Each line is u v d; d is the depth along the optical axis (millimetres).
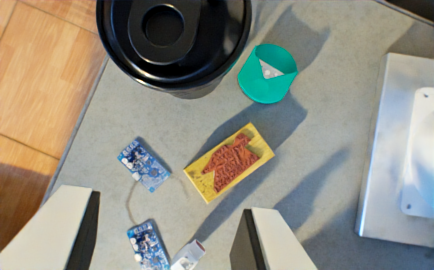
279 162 398
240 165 375
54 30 1143
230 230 398
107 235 397
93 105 396
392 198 380
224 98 397
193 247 359
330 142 398
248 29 234
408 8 472
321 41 398
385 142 380
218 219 398
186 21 203
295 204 398
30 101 1143
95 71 1144
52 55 1143
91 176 397
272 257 78
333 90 398
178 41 203
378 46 398
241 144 375
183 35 203
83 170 397
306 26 398
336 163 398
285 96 398
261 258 80
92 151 397
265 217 91
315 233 399
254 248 82
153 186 397
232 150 376
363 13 398
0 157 1143
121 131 397
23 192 1144
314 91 398
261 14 397
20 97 1143
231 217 398
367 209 380
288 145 398
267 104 398
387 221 380
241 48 234
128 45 226
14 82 1143
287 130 398
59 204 80
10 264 63
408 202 375
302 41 398
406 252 399
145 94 397
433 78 380
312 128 398
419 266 399
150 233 395
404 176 376
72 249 71
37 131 1144
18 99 1143
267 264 77
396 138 380
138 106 397
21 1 1142
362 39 398
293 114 398
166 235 397
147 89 397
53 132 1144
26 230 71
